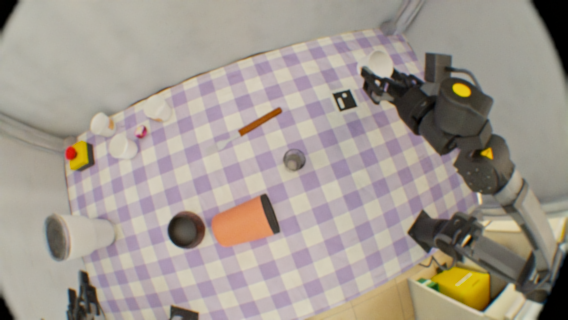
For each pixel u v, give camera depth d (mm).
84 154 476
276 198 502
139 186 506
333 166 515
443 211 492
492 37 285
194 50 463
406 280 1183
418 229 463
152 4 297
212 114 538
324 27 542
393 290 1173
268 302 459
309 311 454
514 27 200
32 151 377
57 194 451
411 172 512
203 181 509
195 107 542
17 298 149
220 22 410
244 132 517
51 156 461
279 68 561
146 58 417
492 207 417
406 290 1170
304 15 470
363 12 510
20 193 300
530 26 142
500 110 348
